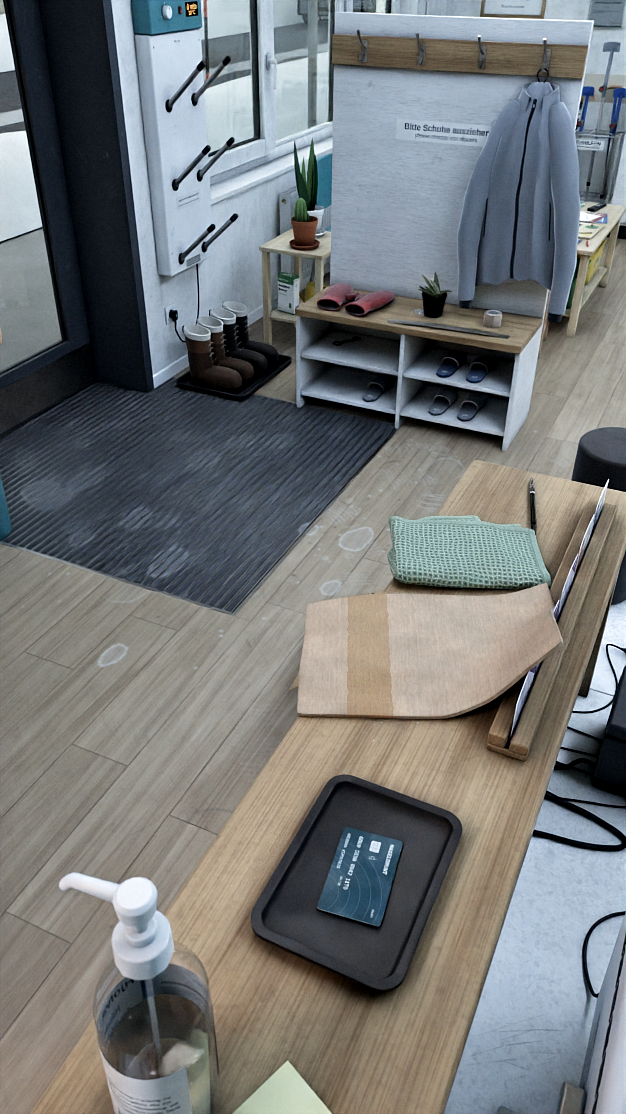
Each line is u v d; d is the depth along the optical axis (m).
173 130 3.755
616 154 6.204
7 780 2.264
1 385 3.716
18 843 2.109
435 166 3.602
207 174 4.061
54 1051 1.724
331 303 3.835
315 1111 0.615
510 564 1.116
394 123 3.586
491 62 3.311
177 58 3.665
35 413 3.947
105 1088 0.629
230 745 2.363
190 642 2.706
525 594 1.072
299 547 3.132
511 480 1.330
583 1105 0.727
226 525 3.246
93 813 2.180
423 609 1.064
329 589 2.931
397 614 1.055
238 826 0.810
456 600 1.080
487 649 0.997
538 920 1.135
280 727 2.418
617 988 0.702
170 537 3.180
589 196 6.517
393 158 3.657
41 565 3.032
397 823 0.810
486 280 3.634
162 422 3.930
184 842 2.111
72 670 2.601
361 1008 0.675
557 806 1.282
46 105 3.570
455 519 1.220
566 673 0.981
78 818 2.167
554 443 3.791
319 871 0.768
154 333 4.123
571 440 3.814
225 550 3.116
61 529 3.216
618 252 6.068
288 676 2.585
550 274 3.528
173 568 3.023
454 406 3.905
